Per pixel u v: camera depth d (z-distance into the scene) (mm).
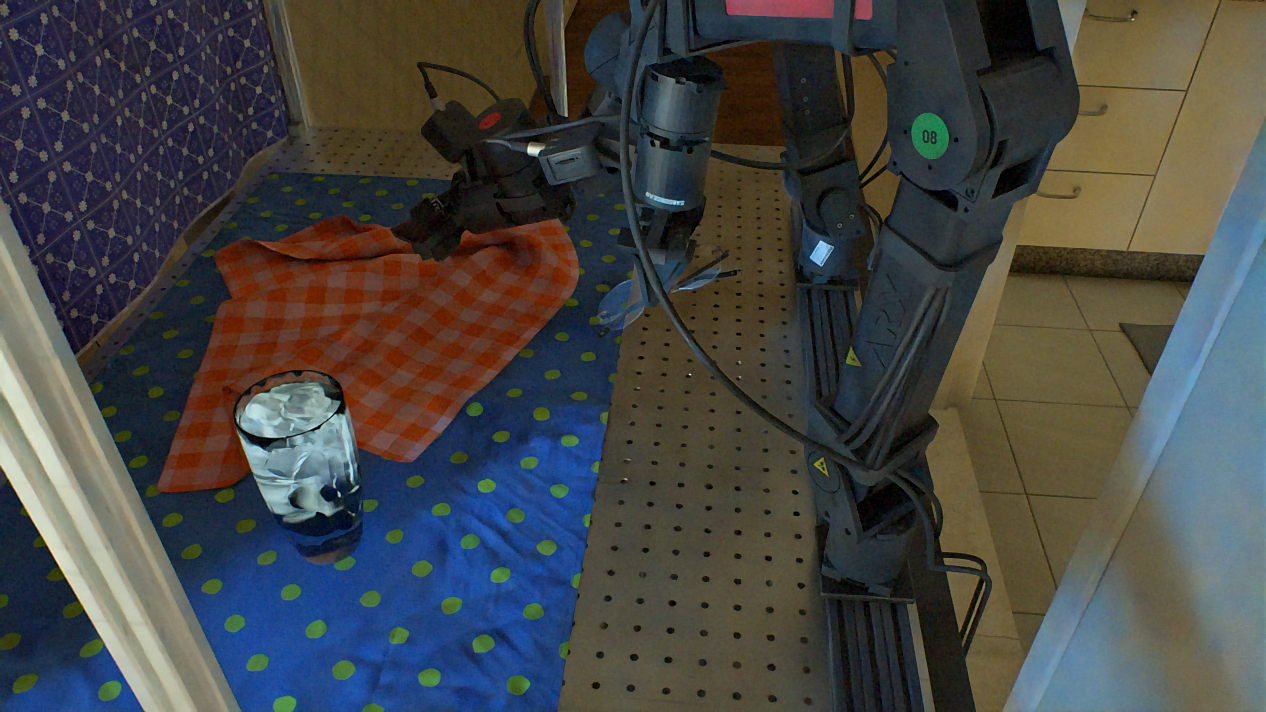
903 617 684
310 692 651
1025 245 2520
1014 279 2548
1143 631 918
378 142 1354
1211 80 2147
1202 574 818
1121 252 2509
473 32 2738
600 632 695
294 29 1705
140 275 1029
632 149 725
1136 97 2187
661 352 966
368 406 885
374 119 2023
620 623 701
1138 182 2318
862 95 2905
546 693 653
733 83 3636
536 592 722
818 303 1005
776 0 543
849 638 669
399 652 676
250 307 994
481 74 2788
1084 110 2217
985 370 2232
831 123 906
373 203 1208
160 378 920
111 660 668
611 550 757
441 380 920
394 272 1056
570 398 903
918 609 718
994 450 2009
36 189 870
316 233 1133
